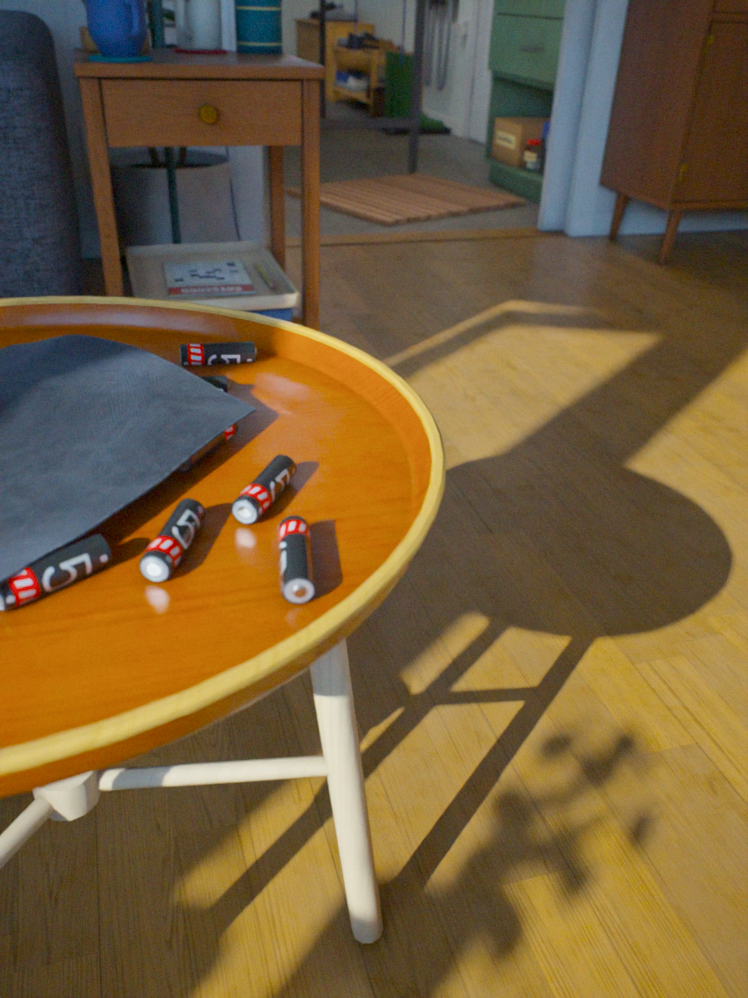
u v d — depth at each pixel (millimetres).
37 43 1423
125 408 455
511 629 1039
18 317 624
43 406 443
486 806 812
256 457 467
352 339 1881
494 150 3434
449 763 856
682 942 701
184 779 571
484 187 3398
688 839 787
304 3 6268
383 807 807
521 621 1053
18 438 431
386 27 5485
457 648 1006
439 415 1558
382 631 1029
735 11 2145
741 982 674
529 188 3214
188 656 327
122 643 333
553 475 1376
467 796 821
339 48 5427
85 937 689
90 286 2146
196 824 785
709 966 684
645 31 2364
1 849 517
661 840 785
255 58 1442
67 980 659
